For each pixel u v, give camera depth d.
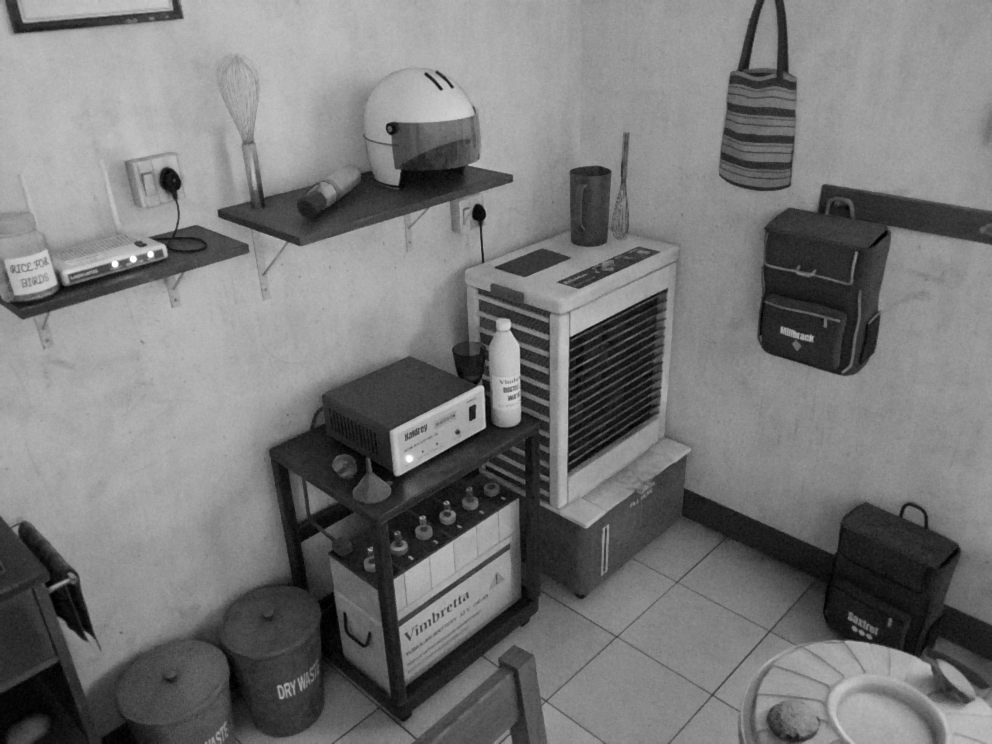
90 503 1.758
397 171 1.833
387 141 1.805
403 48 1.982
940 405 2.074
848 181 2.036
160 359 1.774
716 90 2.190
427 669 2.156
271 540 2.148
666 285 2.382
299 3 1.757
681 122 2.294
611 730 2.061
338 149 1.936
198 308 1.802
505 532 2.223
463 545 2.105
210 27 1.637
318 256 1.986
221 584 2.074
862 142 1.981
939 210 1.899
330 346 2.095
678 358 2.589
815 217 2.030
